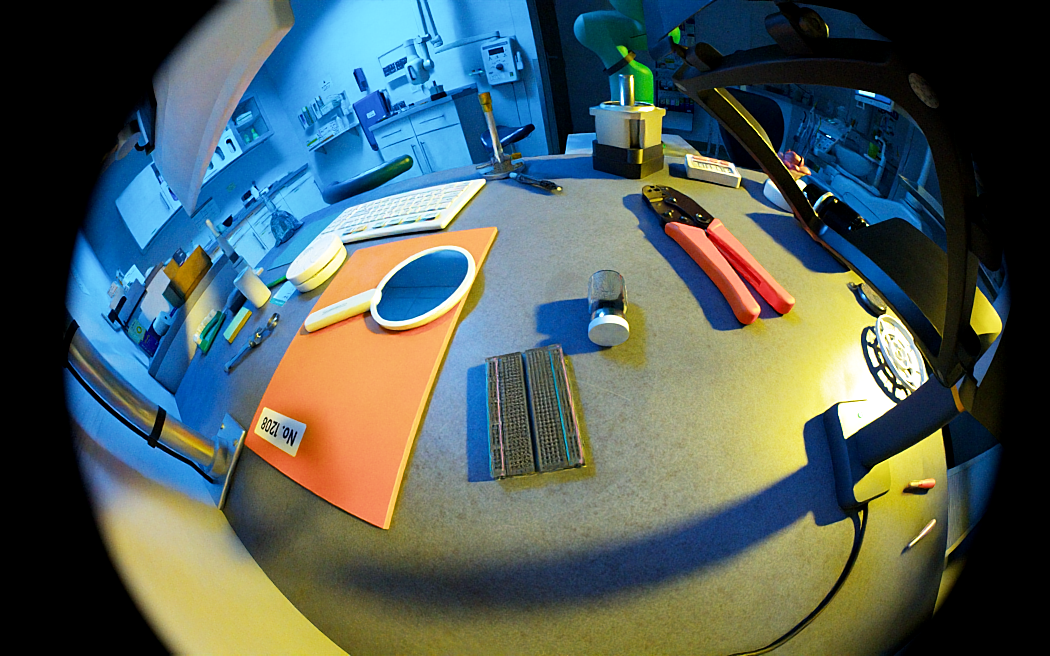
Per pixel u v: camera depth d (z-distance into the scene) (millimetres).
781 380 152
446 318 227
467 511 144
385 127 1502
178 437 117
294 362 236
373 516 140
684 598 97
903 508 62
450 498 149
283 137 1635
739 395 154
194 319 383
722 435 143
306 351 242
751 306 171
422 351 210
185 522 76
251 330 322
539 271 250
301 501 153
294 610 97
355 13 772
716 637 77
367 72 1327
